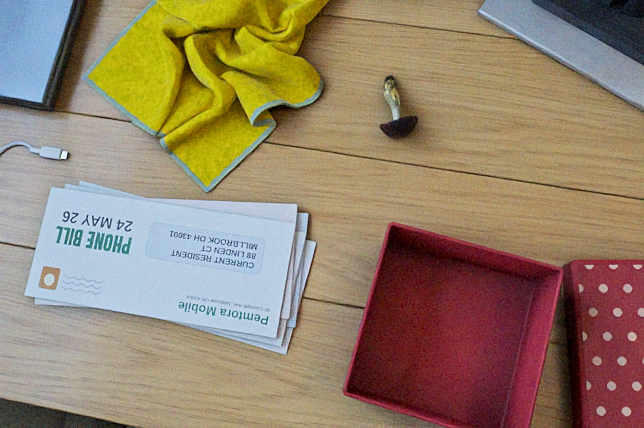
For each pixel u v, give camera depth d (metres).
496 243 0.592
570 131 0.607
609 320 0.542
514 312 0.574
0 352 0.611
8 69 0.644
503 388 0.561
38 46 0.647
